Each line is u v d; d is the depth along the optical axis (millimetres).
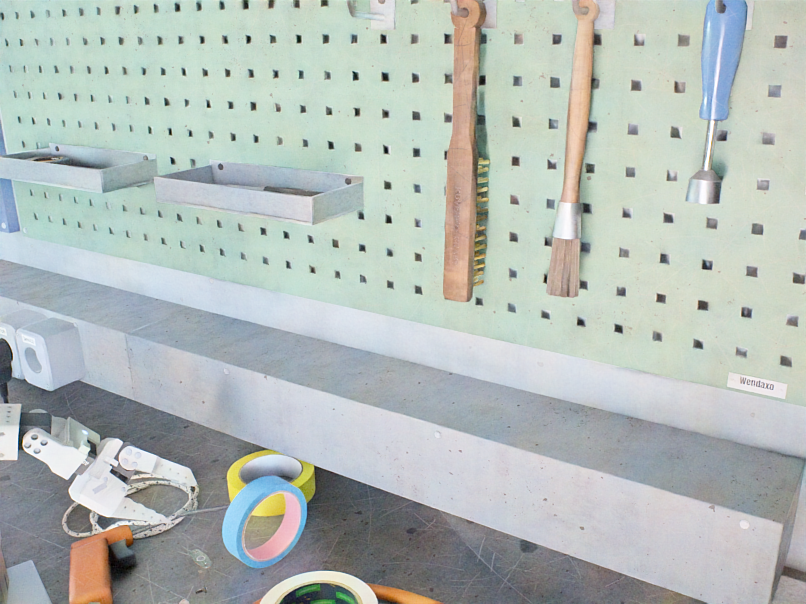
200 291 1127
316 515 967
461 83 741
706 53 615
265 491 848
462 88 741
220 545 914
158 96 1027
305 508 899
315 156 914
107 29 1043
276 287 1011
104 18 1040
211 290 1114
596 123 745
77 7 1064
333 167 904
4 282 1268
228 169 994
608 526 726
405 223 873
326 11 847
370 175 879
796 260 663
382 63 828
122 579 859
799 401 696
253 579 857
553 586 838
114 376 1096
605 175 733
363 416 855
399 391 876
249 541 920
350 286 943
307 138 912
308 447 919
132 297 1187
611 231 746
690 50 660
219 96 968
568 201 703
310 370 931
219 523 954
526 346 859
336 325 1003
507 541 912
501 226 809
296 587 768
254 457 1038
